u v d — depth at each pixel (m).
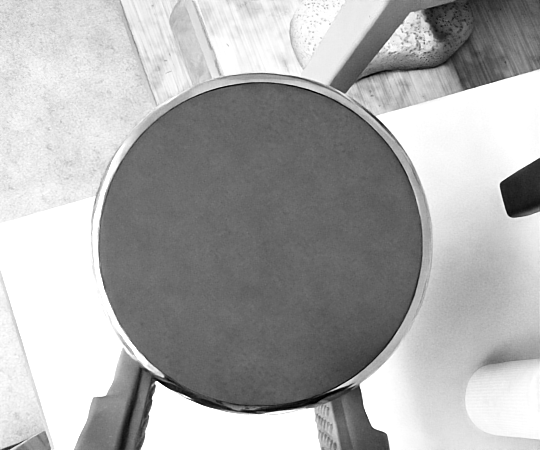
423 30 0.833
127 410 0.185
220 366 0.199
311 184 0.198
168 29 1.299
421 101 0.880
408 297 0.198
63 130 1.337
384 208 0.198
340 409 0.203
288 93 0.198
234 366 0.199
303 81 0.199
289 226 0.198
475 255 0.480
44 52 1.364
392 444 0.439
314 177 0.198
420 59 0.849
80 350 0.413
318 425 0.219
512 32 0.932
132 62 1.397
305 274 0.198
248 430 0.423
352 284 0.198
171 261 0.199
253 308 0.198
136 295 0.199
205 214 0.199
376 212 0.198
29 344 0.408
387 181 0.198
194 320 0.199
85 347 0.414
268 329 0.198
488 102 0.510
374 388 0.445
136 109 1.377
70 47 1.378
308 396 0.198
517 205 0.477
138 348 0.199
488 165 0.498
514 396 0.400
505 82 0.517
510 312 0.476
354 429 0.193
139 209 0.199
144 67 1.275
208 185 0.199
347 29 0.500
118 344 0.418
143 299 0.199
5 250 0.417
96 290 0.200
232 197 0.199
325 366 0.198
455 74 0.899
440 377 0.455
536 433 0.394
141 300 0.199
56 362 0.409
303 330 0.198
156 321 0.199
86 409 0.406
